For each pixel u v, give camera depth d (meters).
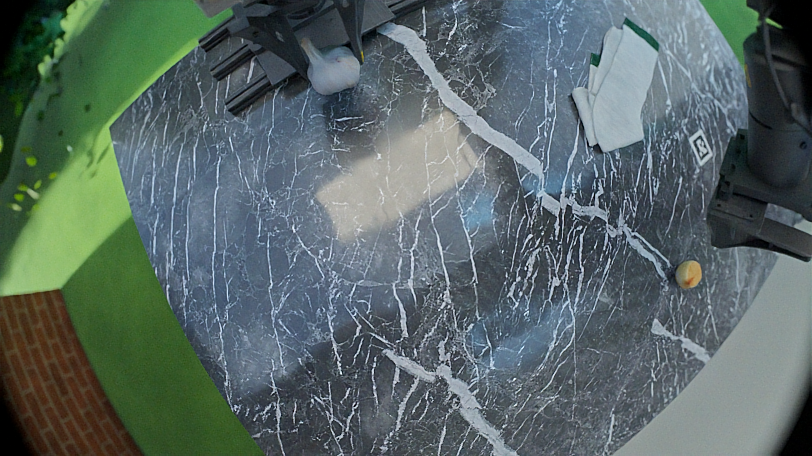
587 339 0.362
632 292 0.364
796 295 0.268
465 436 0.357
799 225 0.350
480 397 0.359
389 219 0.368
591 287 0.364
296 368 0.361
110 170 1.195
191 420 1.148
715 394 0.296
